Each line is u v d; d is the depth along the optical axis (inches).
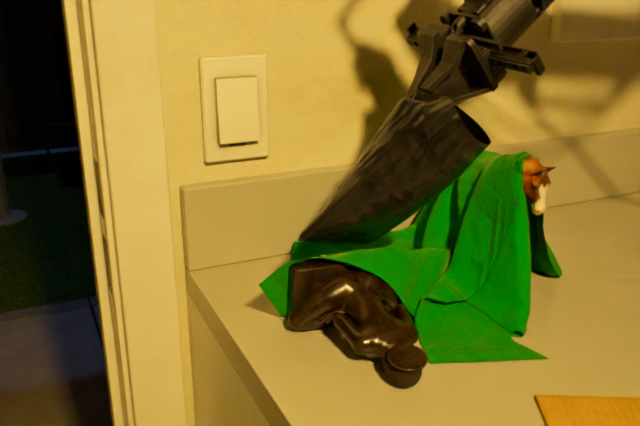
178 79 28.67
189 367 33.39
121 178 28.28
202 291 29.05
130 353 31.03
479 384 22.73
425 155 22.77
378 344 23.04
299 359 24.11
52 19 173.07
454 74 24.43
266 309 27.57
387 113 33.48
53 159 178.82
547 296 28.75
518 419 20.99
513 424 20.76
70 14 27.76
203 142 29.85
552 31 35.83
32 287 108.64
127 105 27.44
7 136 177.74
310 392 22.26
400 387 22.40
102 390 82.64
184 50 28.39
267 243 32.09
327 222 25.42
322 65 31.21
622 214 38.20
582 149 38.70
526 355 24.24
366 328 23.43
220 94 29.06
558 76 37.27
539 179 25.94
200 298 29.44
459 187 30.17
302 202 32.17
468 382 22.83
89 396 81.49
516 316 25.80
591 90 38.61
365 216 24.82
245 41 29.35
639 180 41.55
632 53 39.02
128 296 30.09
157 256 30.06
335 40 31.08
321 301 24.95
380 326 23.47
